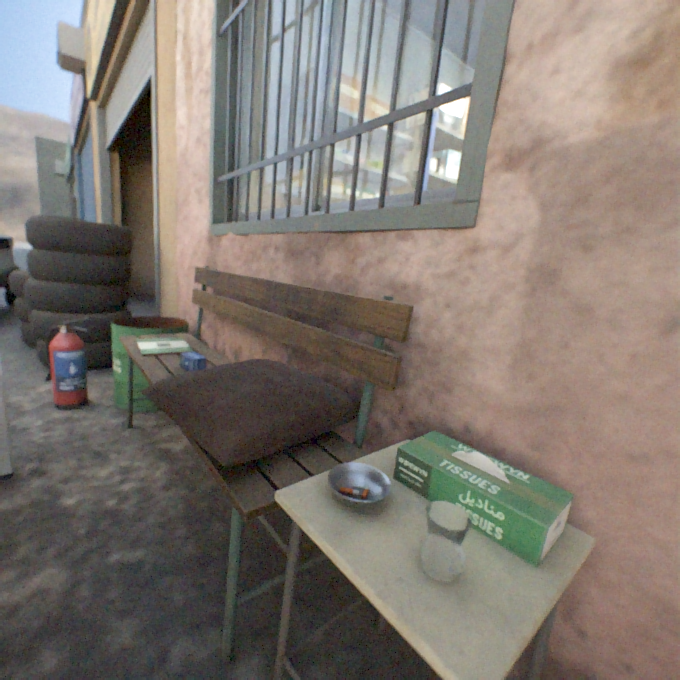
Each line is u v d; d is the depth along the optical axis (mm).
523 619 382
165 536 1075
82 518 1118
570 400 577
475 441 718
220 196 1776
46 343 1813
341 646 809
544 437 613
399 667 777
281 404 763
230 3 1510
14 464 1356
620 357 521
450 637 357
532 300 615
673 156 465
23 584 888
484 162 661
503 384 663
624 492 531
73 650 753
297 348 1042
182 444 1598
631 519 526
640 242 498
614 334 526
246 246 1498
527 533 456
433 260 766
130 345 1533
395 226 840
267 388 802
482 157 663
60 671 715
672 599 496
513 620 380
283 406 761
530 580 433
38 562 953
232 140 1750
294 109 1183
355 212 946
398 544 472
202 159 1862
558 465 598
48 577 912
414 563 443
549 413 604
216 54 1622
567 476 589
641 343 502
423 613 379
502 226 651
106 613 835
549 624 544
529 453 635
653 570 509
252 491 645
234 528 690
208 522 1147
